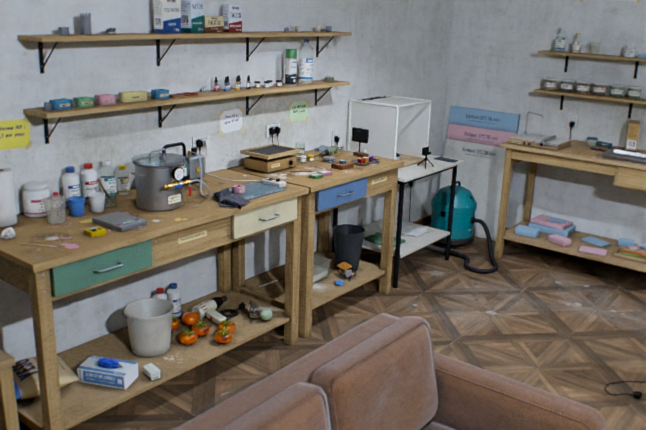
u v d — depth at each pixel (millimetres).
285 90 3856
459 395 2272
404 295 4418
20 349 3068
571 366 3581
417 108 4815
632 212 5016
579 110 5106
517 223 5593
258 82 3809
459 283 4643
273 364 3508
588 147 4890
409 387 2111
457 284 4625
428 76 5453
